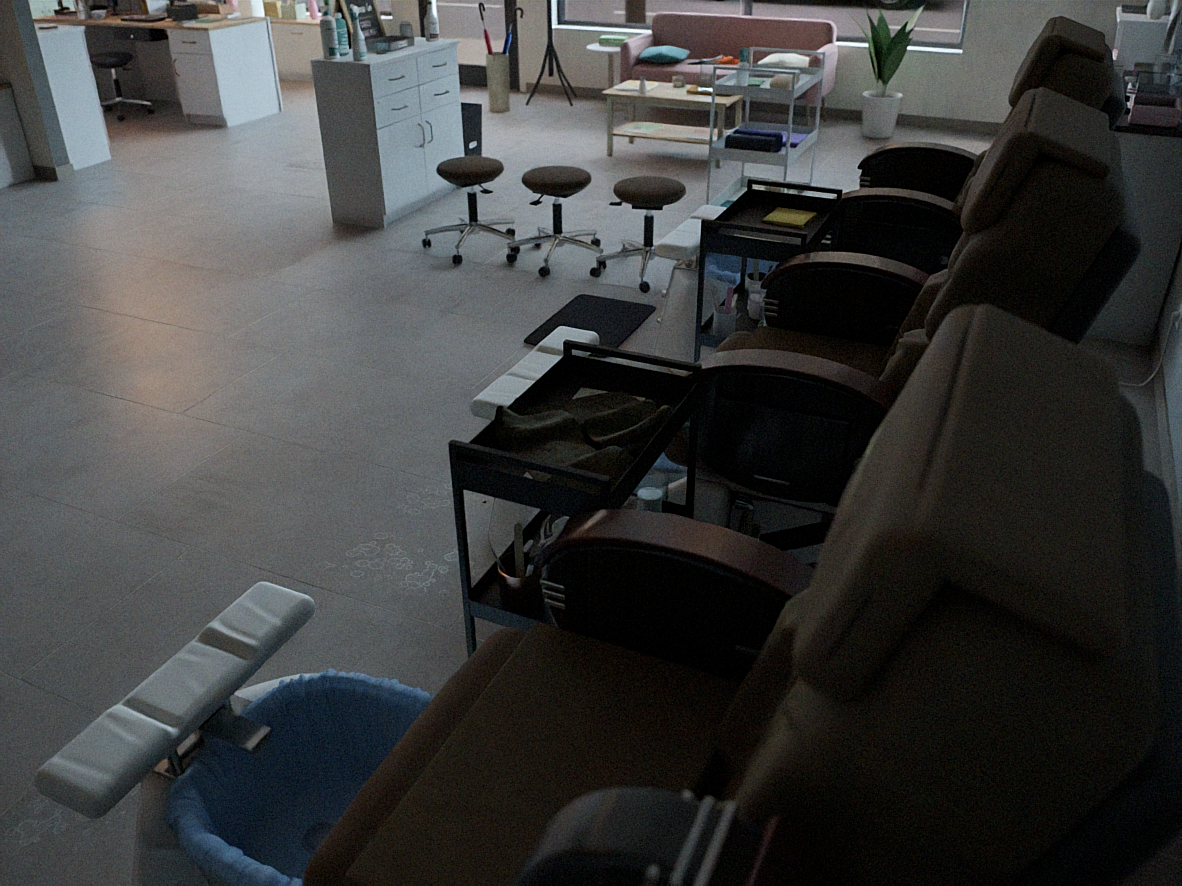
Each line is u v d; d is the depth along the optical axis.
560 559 1.659
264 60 8.057
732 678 1.615
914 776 0.767
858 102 7.822
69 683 2.463
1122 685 0.699
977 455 0.829
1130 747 0.694
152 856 1.624
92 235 5.532
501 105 8.191
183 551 2.944
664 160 6.835
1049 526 0.775
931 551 0.719
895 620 0.744
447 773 1.421
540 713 1.521
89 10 8.032
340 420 3.640
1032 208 1.838
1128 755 0.696
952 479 0.788
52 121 6.415
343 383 3.901
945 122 7.610
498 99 8.162
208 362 4.078
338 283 4.845
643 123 7.098
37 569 2.870
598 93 8.690
